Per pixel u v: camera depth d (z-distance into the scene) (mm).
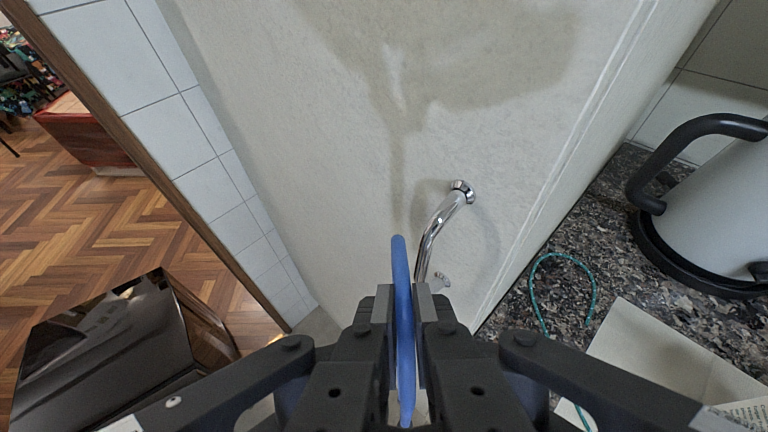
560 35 117
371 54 195
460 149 188
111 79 479
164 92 538
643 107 479
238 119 500
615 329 398
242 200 780
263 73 328
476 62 148
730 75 485
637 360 373
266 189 662
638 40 119
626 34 105
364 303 116
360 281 548
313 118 306
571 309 418
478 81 153
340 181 350
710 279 415
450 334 80
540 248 500
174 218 1766
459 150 189
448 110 177
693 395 347
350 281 603
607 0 102
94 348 862
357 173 307
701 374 360
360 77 217
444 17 146
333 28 207
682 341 384
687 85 527
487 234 218
